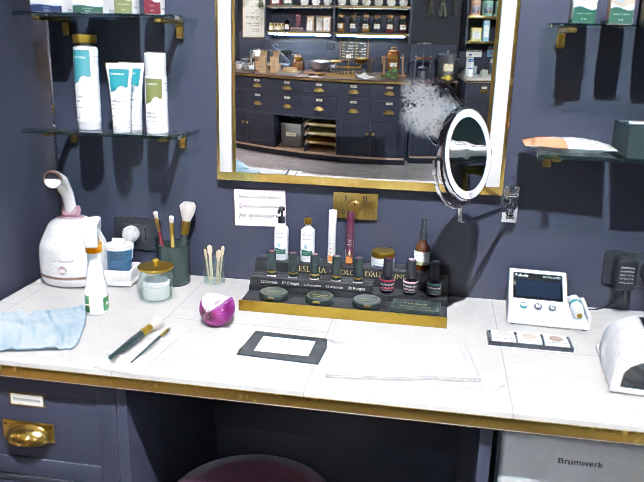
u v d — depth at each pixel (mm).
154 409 1352
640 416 1086
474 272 1570
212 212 1637
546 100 1450
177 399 1477
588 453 1143
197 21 1527
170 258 1575
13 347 1243
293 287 1527
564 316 1407
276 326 1393
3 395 1268
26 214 1593
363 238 1592
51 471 1289
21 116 1548
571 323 1407
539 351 1310
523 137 1477
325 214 1593
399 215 1565
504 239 1540
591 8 1268
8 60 1487
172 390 1172
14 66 1510
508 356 1285
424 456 1710
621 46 1400
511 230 1532
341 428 1694
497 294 1574
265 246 1637
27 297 1511
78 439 1265
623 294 1480
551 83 1440
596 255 1515
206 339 1323
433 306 1438
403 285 1501
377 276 1540
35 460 1289
